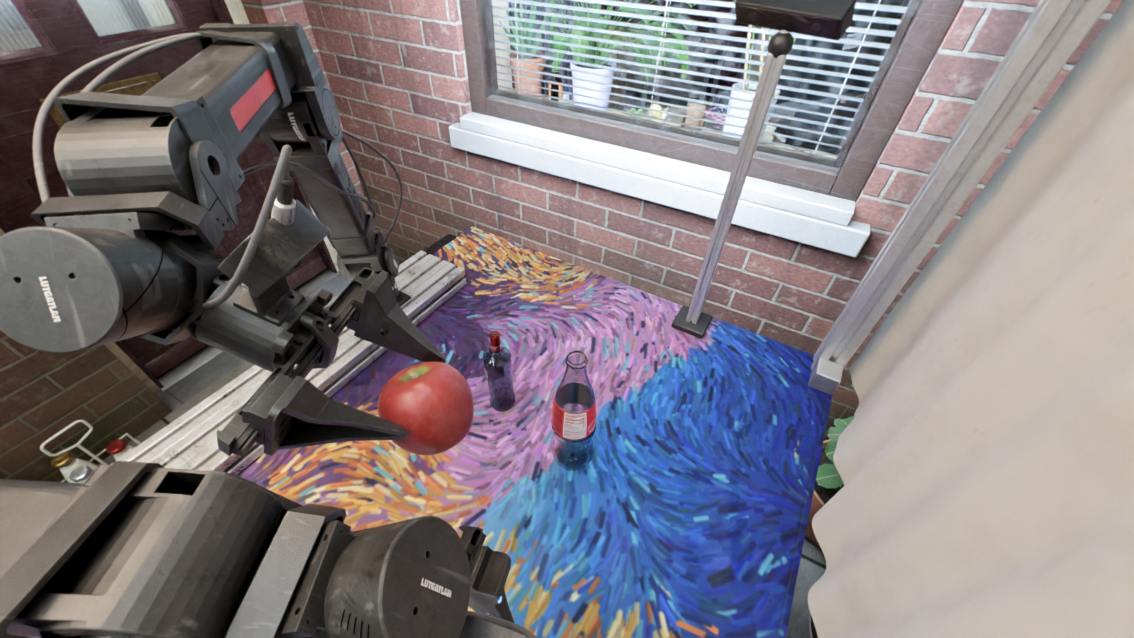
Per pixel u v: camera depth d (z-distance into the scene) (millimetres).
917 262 578
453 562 227
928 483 396
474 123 1433
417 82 1498
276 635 185
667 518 577
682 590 518
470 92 1446
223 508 195
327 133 493
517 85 1518
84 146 254
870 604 407
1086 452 245
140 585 168
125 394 1482
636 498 596
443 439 319
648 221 1378
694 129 1333
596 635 485
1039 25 410
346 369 713
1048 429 273
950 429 377
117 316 219
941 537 335
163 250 260
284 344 278
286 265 239
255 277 244
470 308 863
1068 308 294
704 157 1199
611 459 636
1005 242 425
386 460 631
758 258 1271
